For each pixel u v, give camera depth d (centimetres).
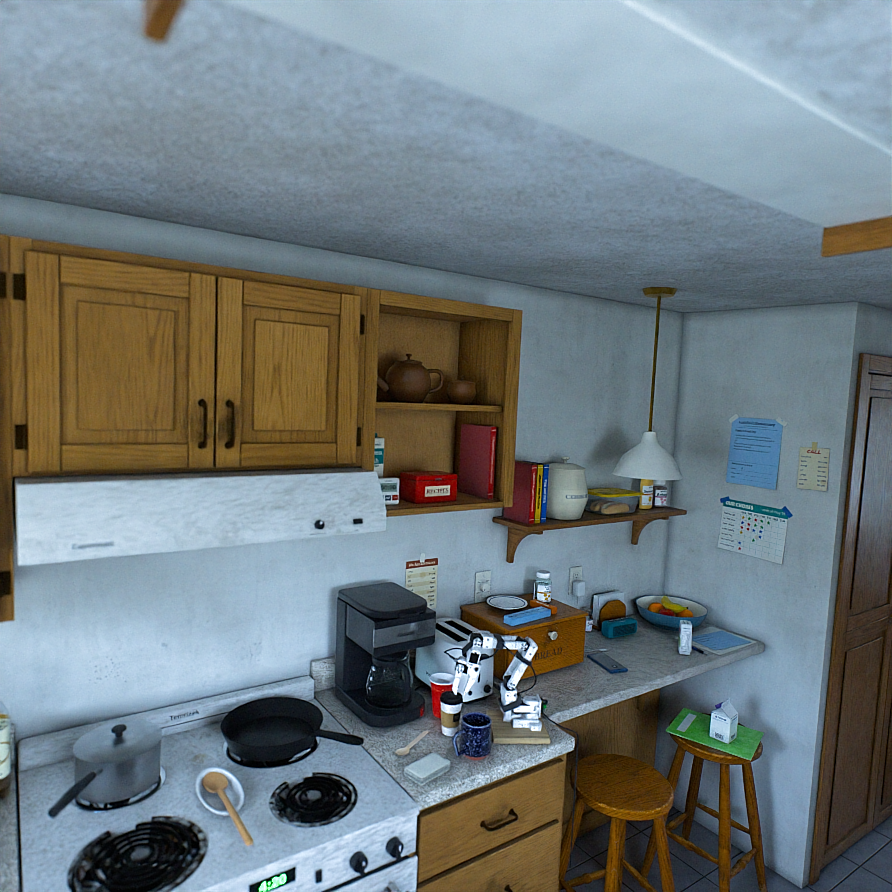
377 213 146.0
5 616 128.4
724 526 275.4
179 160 116.6
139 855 127.4
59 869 124.1
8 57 80.5
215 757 163.8
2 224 147.2
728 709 239.4
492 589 241.3
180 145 108.7
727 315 273.2
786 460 253.4
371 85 82.6
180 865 125.9
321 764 162.7
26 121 101.7
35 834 133.4
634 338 273.1
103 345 132.2
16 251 123.9
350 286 163.8
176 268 140.3
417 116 91.4
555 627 221.8
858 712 266.4
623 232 150.8
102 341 132.0
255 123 97.3
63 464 129.9
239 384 148.3
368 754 168.1
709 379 280.5
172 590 176.0
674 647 251.5
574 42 66.1
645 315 275.8
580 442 260.6
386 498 184.1
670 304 265.1
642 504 269.0
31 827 135.4
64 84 87.4
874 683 272.8
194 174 124.5
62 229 153.8
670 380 289.5
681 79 72.7
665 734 301.7
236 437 149.1
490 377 207.4
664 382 287.2
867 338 238.6
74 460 131.0
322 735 165.0
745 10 62.2
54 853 128.2
